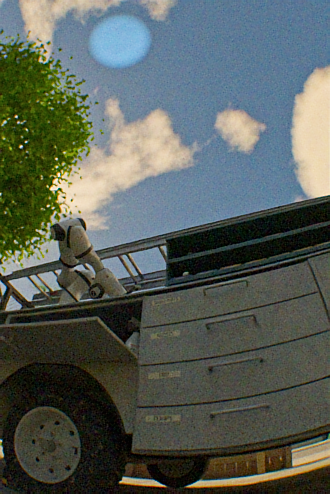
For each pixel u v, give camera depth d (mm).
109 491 634
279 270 955
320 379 643
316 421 525
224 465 2504
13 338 831
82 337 796
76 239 1379
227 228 1512
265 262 1250
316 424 519
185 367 810
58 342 841
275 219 1456
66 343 840
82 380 1131
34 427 864
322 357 660
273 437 544
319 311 774
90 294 1379
